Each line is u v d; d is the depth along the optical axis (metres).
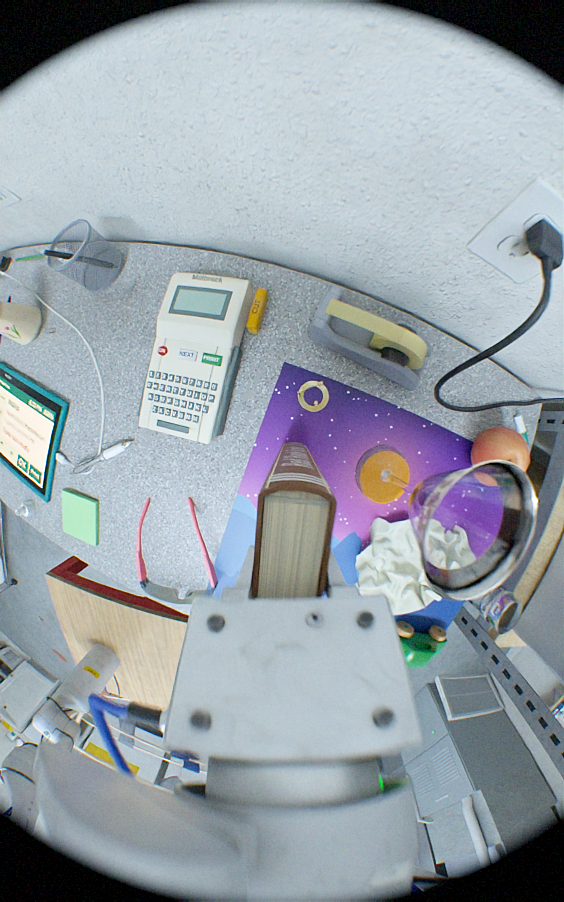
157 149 0.136
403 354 0.271
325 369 0.329
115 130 0.097
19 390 0.333
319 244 0.269
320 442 0.338
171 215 0.261
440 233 0.174
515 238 0.124
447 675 1.397
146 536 0.361
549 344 0.225
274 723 0.051
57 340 0.331
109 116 0.076
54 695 0.302
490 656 0.281
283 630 0.078
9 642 1.563
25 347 0.333
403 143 0.096
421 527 0.148
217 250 0.345
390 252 0.236
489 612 0.242
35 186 0.147
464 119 0.052
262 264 0.315
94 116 0.068
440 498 0.130
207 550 0.360
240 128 0.114
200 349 0.292
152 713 0.062
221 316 0.276
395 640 0.071
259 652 0.071
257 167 0.162
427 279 0.254
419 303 0.312
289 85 0.065
